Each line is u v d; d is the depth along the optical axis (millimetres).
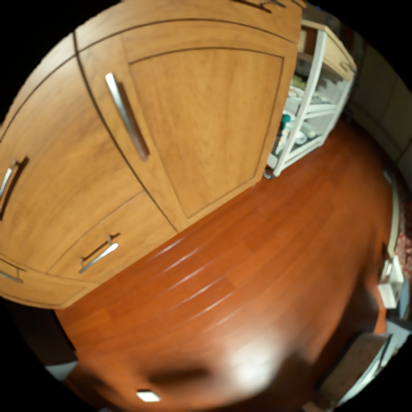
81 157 138
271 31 91
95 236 268
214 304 497
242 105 260
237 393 263
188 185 382
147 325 444
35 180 85
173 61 118
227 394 262
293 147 697
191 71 146
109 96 106
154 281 536
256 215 663
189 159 310
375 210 654
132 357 349
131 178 238
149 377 297
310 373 260
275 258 571
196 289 525
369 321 309
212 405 211
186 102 193
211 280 541
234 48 129
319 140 750
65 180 137
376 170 878
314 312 441
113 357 323
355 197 705
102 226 266
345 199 698
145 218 356
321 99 458
